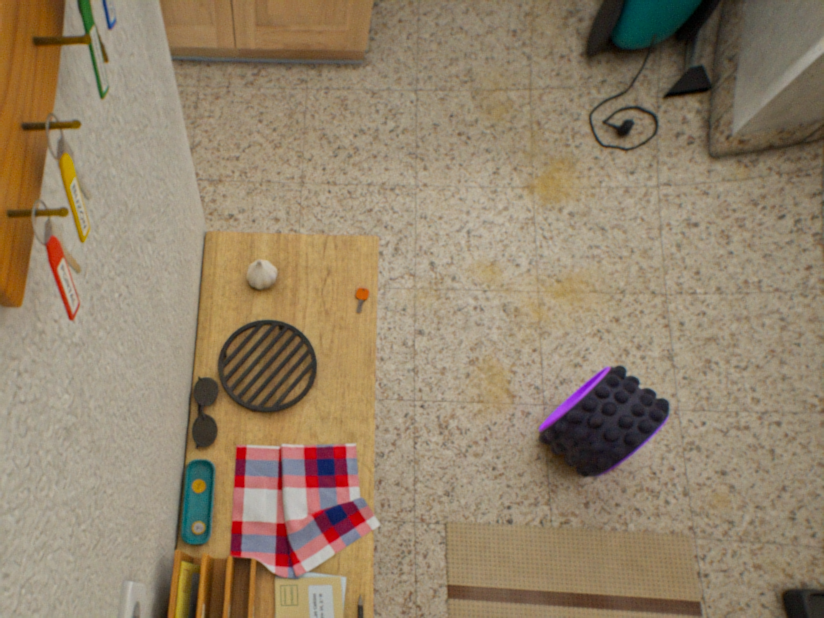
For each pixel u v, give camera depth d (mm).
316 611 947
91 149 530
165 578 924
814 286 1935
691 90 2121
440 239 2021
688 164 2058
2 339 385
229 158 2124
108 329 593
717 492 1785
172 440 921
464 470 1820
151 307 759
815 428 1825
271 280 1077
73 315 410
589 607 1708
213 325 1085
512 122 2126
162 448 854
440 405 1875
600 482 1800
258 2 1968
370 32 2239
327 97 2176
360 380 1050
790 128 1991
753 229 1991
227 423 1037
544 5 2233
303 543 973
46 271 446
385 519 1789
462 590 1728
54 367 467
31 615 449
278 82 2198
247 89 2194
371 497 997
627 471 1807
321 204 2068
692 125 2092
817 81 1876
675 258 1977
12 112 358
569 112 2128
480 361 1908
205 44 2104
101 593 612
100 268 564
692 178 2045
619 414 1565
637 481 1798
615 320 1930
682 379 1874
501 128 2122
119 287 624
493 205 2047
